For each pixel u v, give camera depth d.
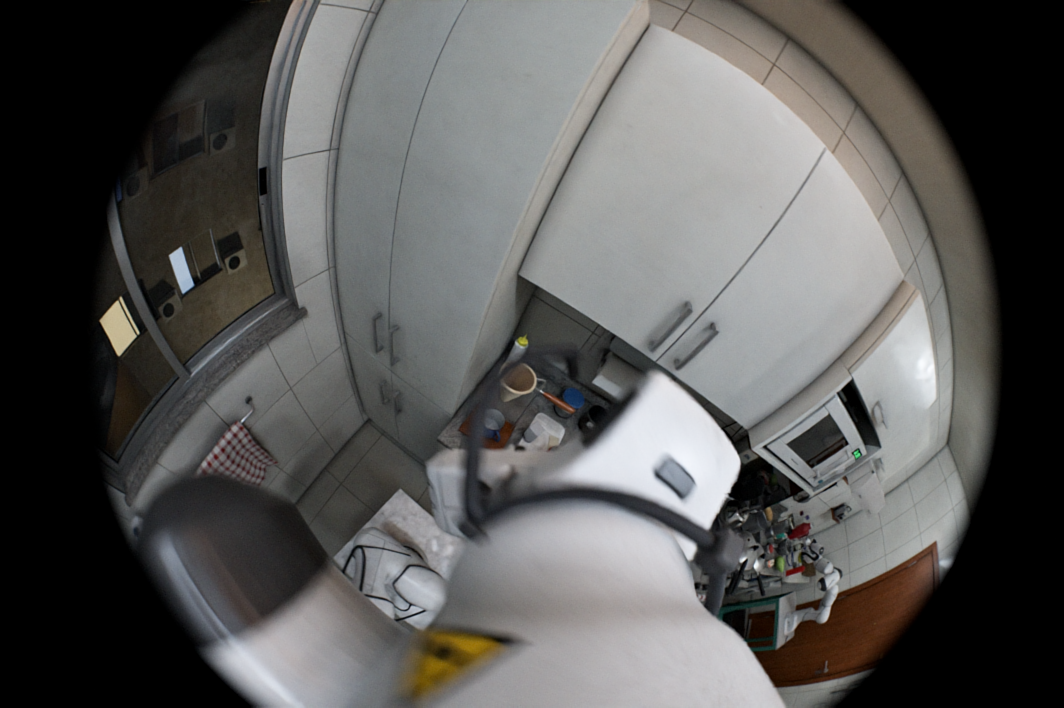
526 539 0.057
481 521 0.064
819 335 0.391
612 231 0.482
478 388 1.035
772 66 0.234
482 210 0.427
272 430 0.653
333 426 1.116
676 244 0.447
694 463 0.085
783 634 0.536
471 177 0.394
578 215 0.487
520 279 0.686
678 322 0.503
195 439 0.262
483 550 0.057
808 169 0.238
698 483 0.083
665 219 0.429
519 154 0.347
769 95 0.192
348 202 0.513
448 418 0.919
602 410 1.082
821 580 0.579
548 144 0.325
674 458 0.085
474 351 0.681
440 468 0.145
